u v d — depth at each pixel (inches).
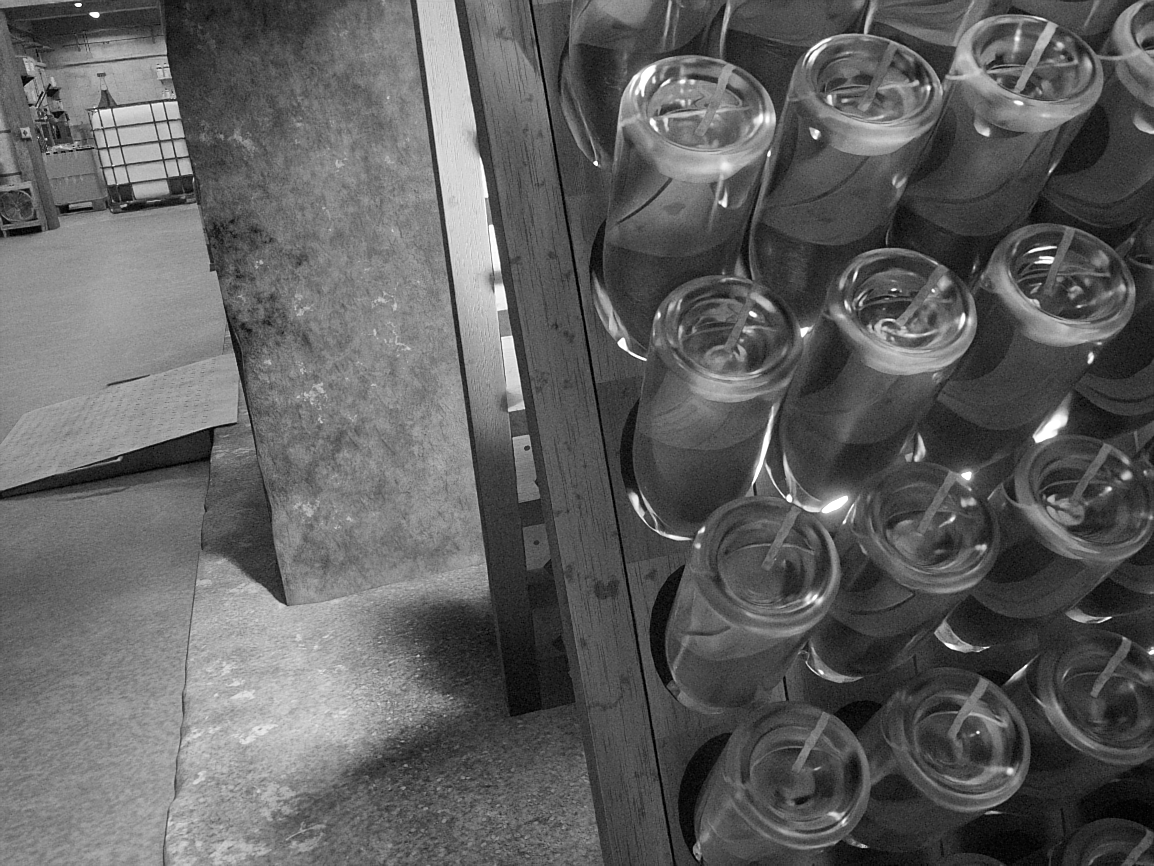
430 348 74.47
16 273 322.16
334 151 69.29
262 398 72.36
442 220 46.06
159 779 64.20
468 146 43.97
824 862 32.79
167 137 500.49
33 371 182.23
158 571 94.16
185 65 65.62
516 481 53.37
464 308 47.37
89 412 144.35
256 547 87.74
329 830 52.51
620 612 31.10
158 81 750.38
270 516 75.66
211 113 66.71
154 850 57.97
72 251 364.18
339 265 71.25
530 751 56.71
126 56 739.56
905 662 32.91
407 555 78.16
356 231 70.99
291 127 68.15
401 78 69.27
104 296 255.54
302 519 75.25
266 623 74.57
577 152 30.08
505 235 29.86
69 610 88.64
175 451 122.70
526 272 30.01
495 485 52.24
